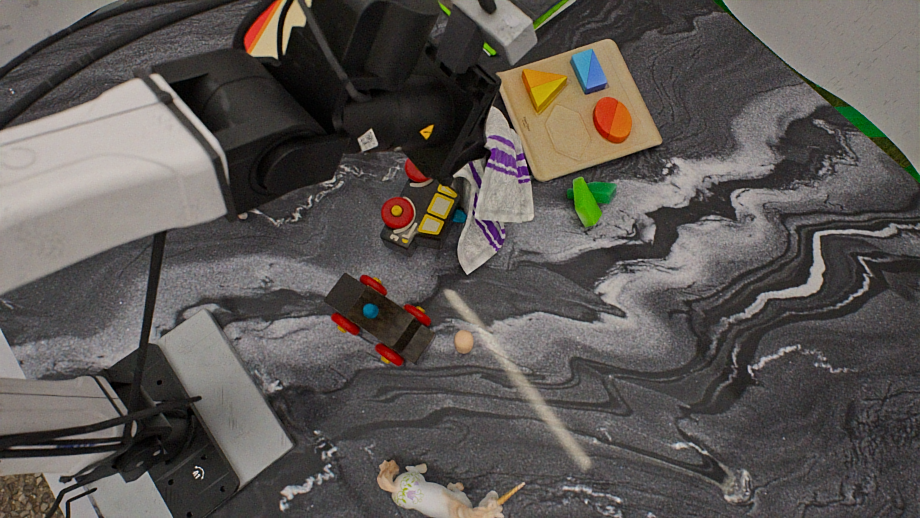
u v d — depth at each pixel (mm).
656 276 615
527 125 664
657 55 708
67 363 580
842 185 652
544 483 547
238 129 246
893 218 640
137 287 607
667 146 667
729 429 564
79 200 210
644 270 617
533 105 671
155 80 246
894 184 653
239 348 587
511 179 549
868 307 606
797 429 565
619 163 659
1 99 680
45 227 208
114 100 232
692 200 645
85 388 385
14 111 268
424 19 280
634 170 656
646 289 610
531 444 558
